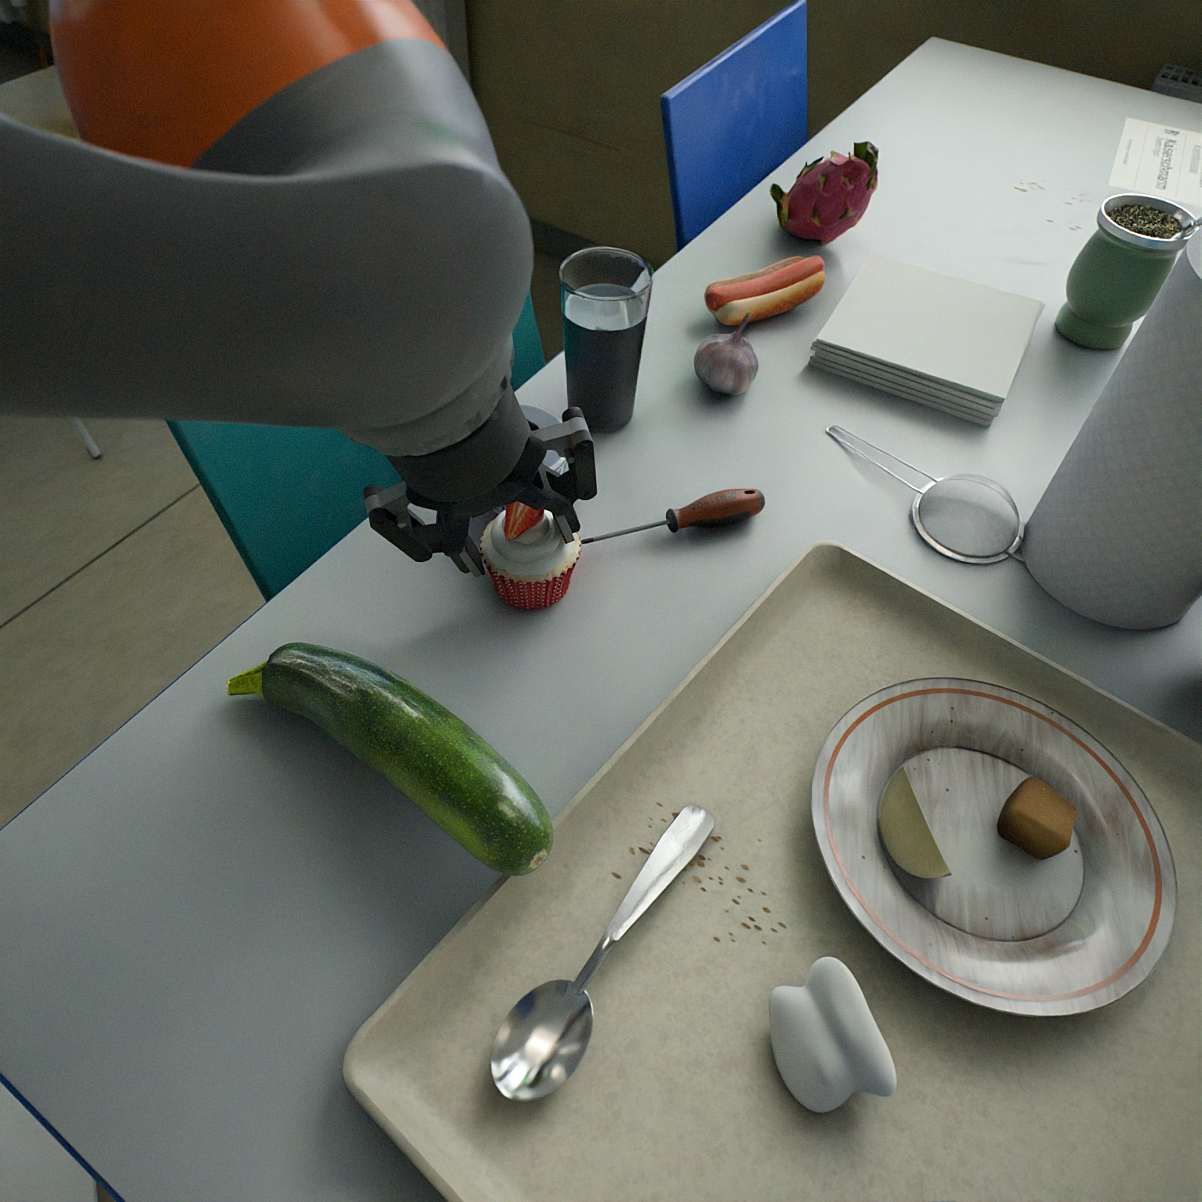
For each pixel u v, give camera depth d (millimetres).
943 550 659
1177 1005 461
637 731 532
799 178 907
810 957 471
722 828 515
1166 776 544
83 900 480
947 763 539
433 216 266
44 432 1815
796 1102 428
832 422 752
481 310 299
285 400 279
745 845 509
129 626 1515
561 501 541
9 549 1615
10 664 1459
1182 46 1340
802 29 1159
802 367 799
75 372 243
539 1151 412
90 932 469
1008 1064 441
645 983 460
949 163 1062
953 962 454
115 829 506
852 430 746
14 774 1335
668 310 849
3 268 218
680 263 903
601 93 1930
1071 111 1167
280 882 489
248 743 543
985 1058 443
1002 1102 430
